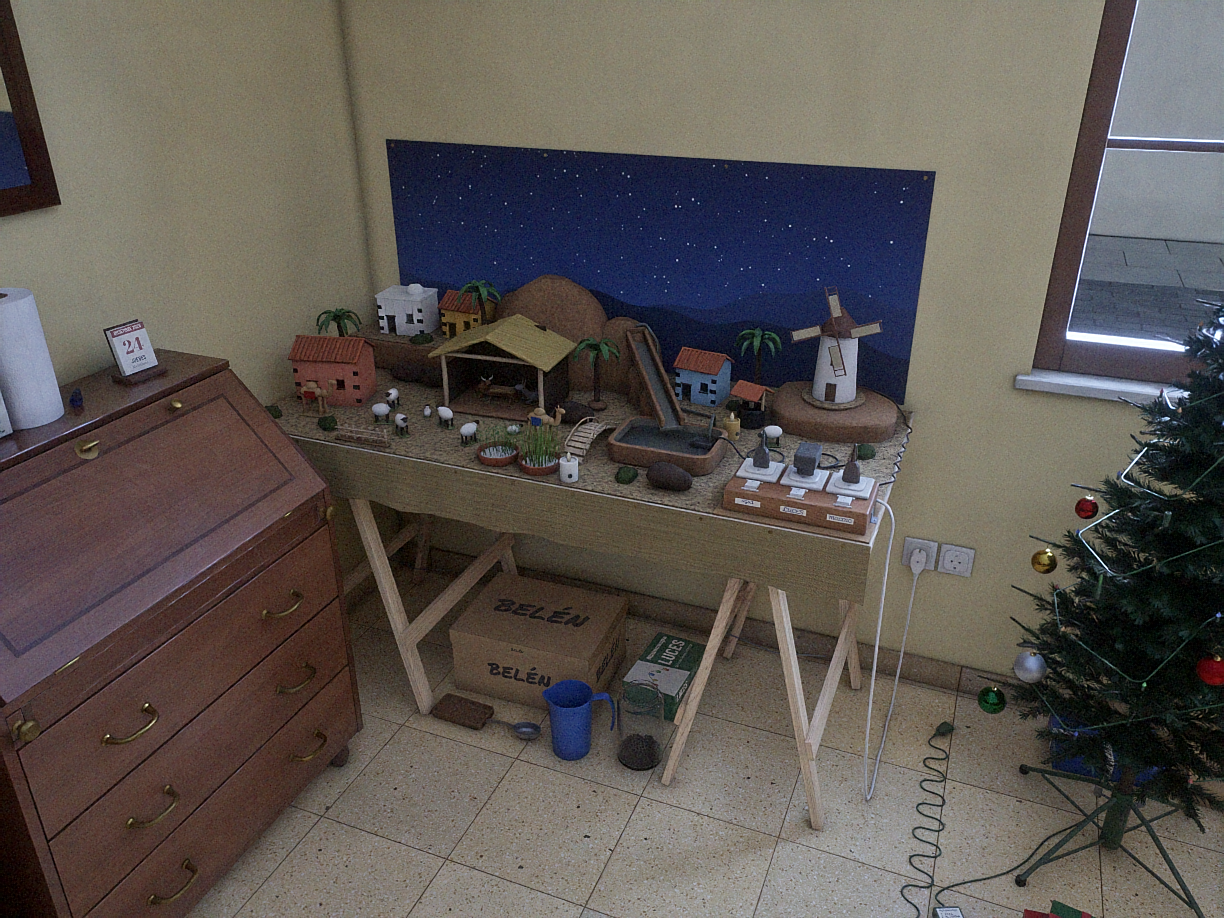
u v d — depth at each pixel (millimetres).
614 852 2177
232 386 2055
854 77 2159
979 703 2117
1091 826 2246
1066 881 2110
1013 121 2078
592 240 2549
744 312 2470
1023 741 2496
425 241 2743
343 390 2411
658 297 2543
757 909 2043
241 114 2301
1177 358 2189
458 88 2524
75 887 1659
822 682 2705
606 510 2014
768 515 1908
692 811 2285
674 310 2541
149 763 1767
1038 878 2116
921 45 2085
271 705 2063
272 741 2086
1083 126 2077
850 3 2104
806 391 2338
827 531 1863
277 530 1992
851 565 1851
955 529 2495
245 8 2263
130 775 1730
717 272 2455
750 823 2251
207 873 1963
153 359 2014
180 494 1839
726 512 1931
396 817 2271
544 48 2396
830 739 2500
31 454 1697
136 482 1789
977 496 2438
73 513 1679
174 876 1877
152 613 1718
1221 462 1669
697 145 2349
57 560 1620
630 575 2948
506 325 2351
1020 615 2523
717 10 2211
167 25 2073
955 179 2165
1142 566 1904
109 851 1715
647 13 2271
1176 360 2191
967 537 2491
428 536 3080
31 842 1566
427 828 2241
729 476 2074
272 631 2026
